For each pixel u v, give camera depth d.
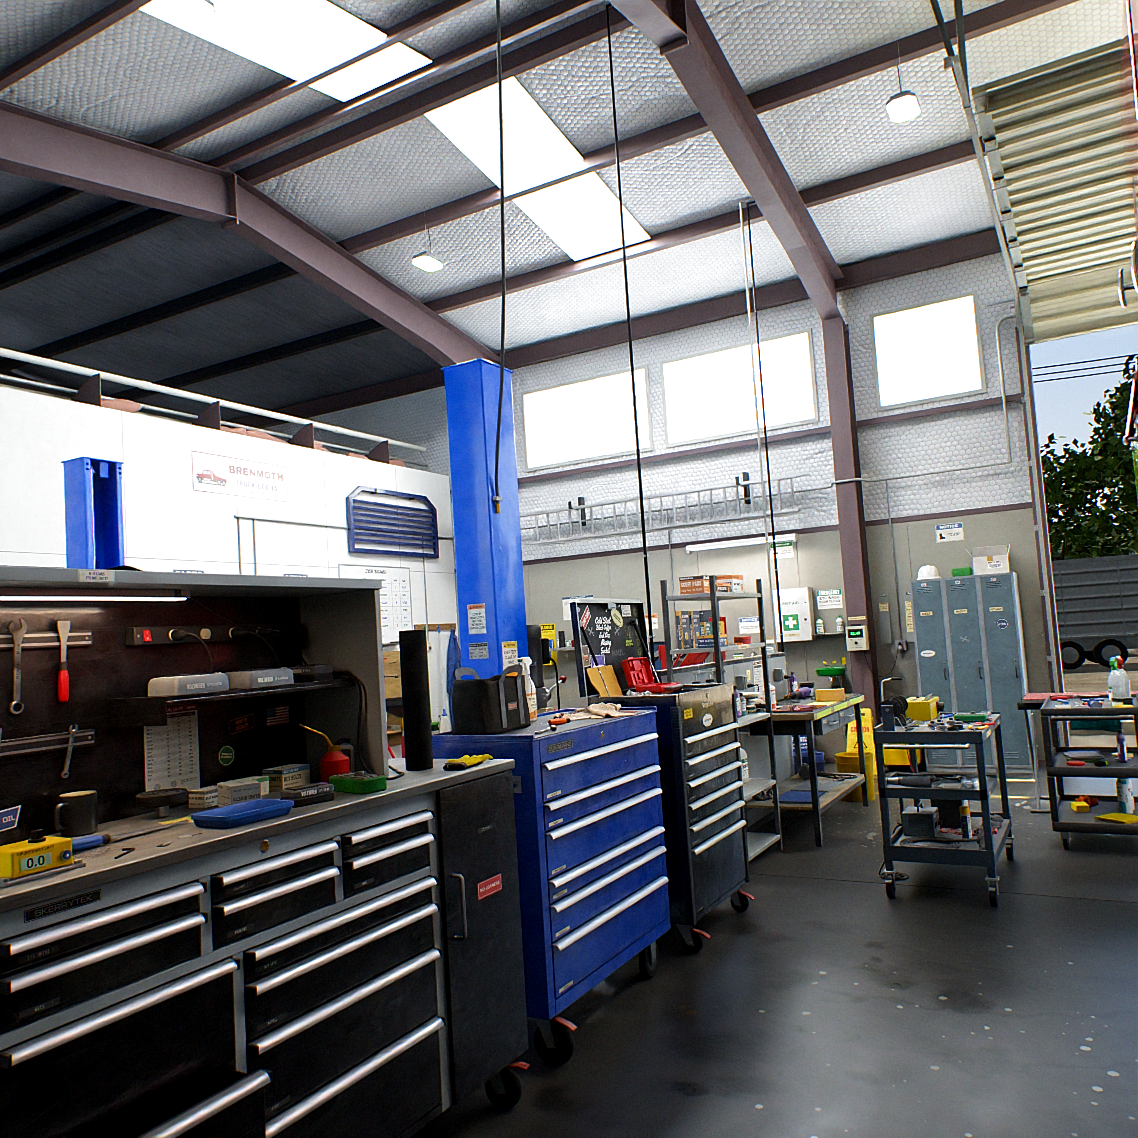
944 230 9.200
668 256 9.718
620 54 7.024
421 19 6.409
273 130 7.881
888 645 9.534
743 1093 2.986
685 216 9.031
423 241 9.518
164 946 1.952
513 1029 2.973
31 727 2.240
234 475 9.257
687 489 10.772
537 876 3.228
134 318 11.194
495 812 2.993
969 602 8.740
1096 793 7.383
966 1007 3.532
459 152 8.144
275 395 13.491
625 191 8.640
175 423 8.718
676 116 7.691
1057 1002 3.531
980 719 5.295
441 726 11.603
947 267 9.440
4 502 7.293
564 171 8.268
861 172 8.367
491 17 6.596
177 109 7.247
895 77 7.215
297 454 10.025
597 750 3.614
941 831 5.343
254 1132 1.999
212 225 9.315
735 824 4.806
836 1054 3.213
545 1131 2.834
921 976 3.858
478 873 2.885
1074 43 6.878
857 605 9.404
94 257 9.961
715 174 8.390
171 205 7.781
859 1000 3.654
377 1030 2.469
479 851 2.900
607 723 3.739
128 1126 2.218
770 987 3.838
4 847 1.805
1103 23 6.698
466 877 2.831
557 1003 3.241
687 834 4.267
